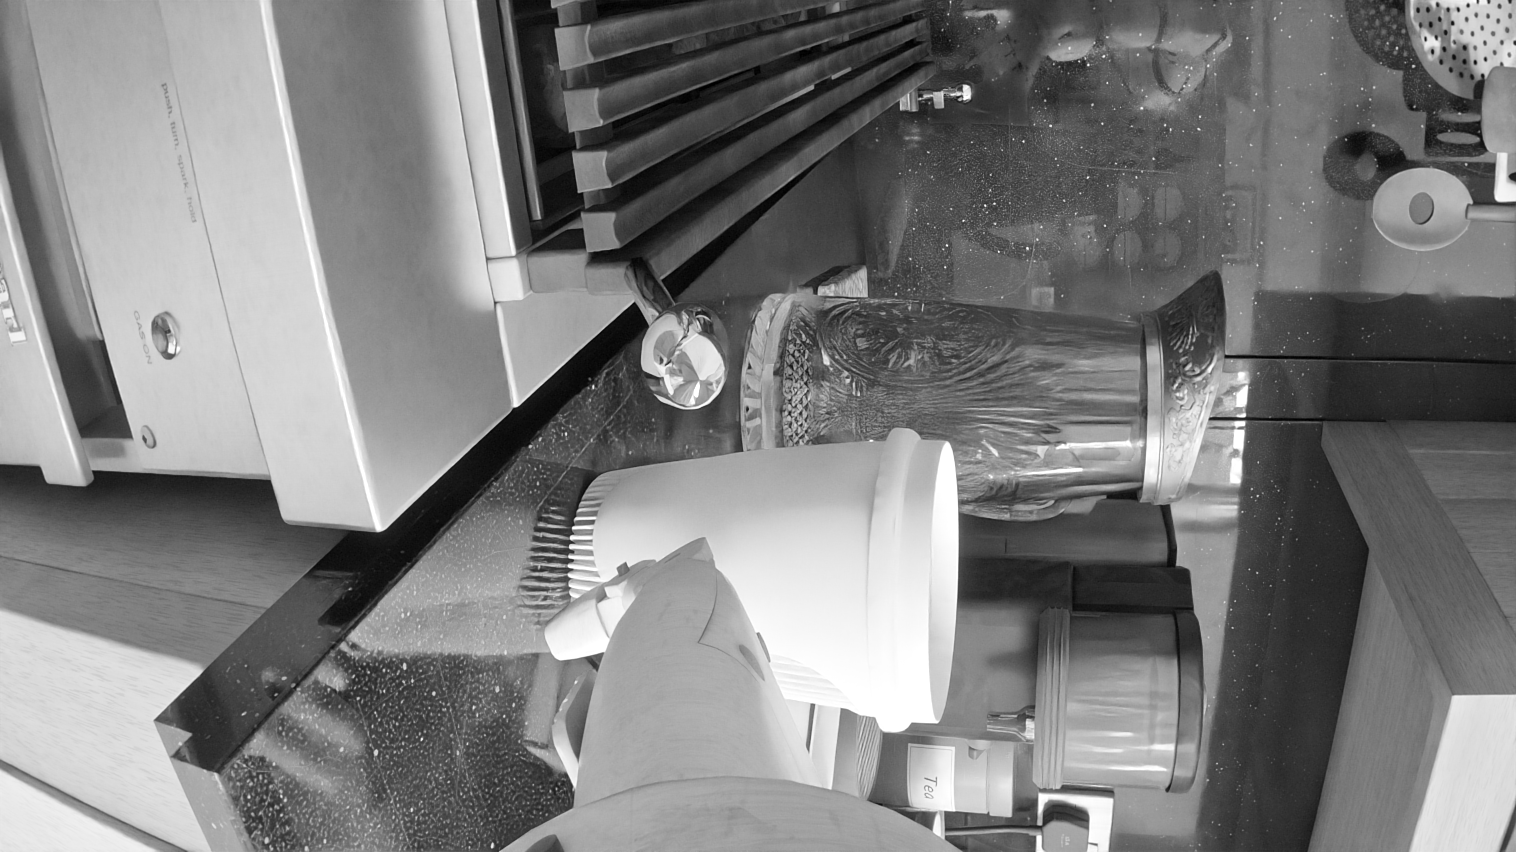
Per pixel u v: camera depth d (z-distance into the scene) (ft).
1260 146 2.228
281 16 0.619
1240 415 2.504
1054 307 2.563
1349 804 2.550
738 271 1.661
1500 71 1.727
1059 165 2.416
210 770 0.588
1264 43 2.131
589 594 0.747
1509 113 1.743
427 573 0.837
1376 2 1.997
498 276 0.912
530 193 0.923
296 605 0.771
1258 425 2.497
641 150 0.882
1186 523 2.672
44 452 0.952
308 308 0.692
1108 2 2.221
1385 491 2.074
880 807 0.276
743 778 0.275
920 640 0.919
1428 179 1.908
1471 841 1.557
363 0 0.706
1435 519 1.936
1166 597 2.199
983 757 2.696
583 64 0.791
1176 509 2.666
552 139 1.038
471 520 0.906
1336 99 2.119
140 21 0.730
